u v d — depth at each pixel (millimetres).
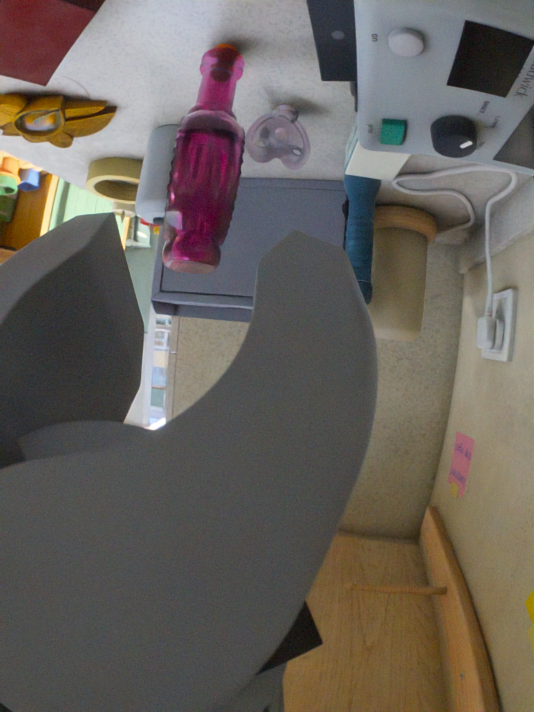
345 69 148
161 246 401
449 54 83
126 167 332
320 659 281
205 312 468
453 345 526
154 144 267
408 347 549
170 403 682
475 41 70
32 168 1656
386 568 462
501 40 64
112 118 236
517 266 309
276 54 168
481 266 431
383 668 257
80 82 189
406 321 413
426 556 465
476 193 315
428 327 538
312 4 102
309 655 288
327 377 52
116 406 115
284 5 124
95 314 86
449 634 242
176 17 134
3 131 227
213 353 650
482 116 114
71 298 74
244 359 53
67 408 81
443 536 395
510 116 105
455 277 522
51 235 78
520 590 180
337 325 61
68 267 70
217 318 465
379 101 125
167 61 177
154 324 3019
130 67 180
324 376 52
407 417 551
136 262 2970
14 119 201
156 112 243
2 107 184
